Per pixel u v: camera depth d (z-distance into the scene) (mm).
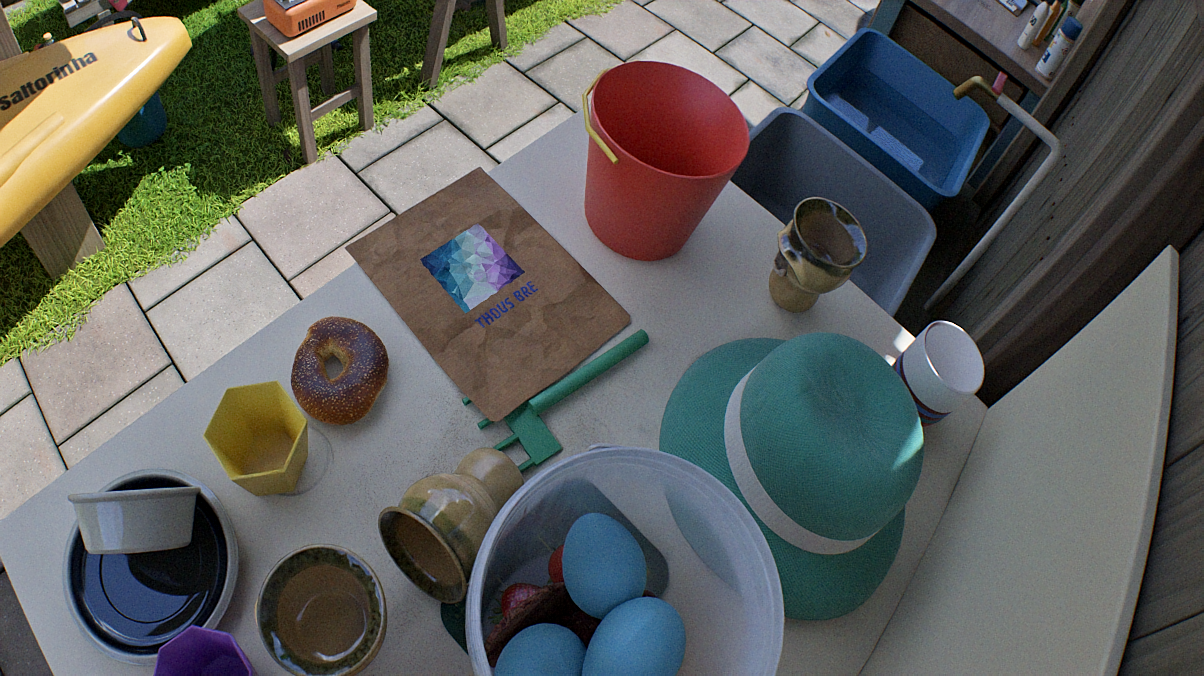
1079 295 510
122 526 434
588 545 424
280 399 551
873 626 501
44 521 524
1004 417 567
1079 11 1504
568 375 641
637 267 719
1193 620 185
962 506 529
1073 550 307
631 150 769
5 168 1424
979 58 1495
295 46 1801
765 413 496
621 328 674
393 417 608
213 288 1872
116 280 1871
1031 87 1340
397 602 514
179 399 604
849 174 1251
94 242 1888
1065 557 311
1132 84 777
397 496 566
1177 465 273
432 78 2353
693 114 708
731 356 611
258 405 555
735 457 529
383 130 2268
